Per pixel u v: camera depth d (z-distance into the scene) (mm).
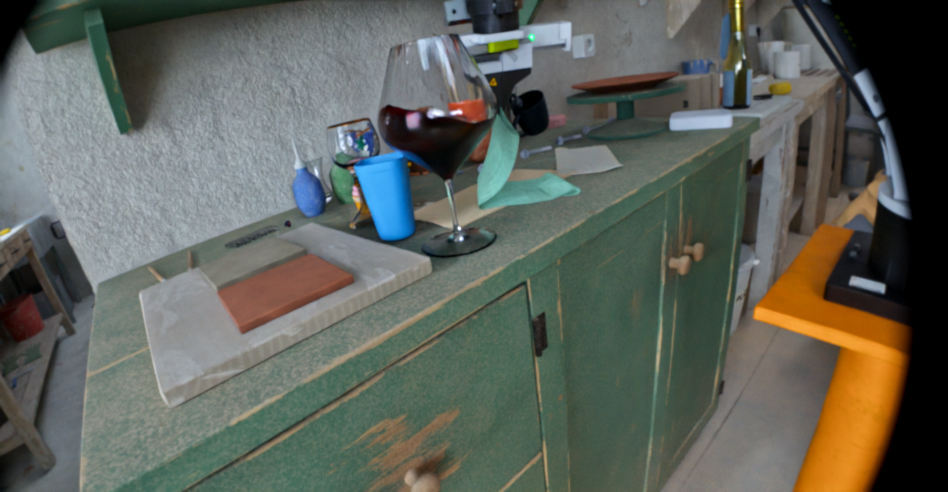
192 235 757
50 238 3420
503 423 493
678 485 1084
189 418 286
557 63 1267
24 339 2528
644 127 844
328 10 813
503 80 506
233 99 747
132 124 655
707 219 790
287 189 850
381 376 364
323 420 336
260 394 297
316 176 746
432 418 415
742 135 781
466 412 446
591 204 522
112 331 460
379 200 510
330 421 340
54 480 1533
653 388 799
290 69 797
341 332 355
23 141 3199
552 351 524
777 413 1200
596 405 652
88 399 333
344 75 868
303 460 332
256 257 505
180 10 615
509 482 537
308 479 339
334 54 844
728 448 1143
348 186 770
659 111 1117
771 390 1286
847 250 341
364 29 870
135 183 679
